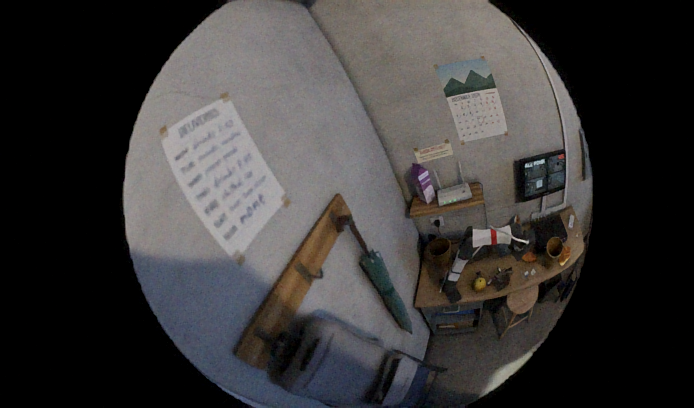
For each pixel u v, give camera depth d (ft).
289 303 1.265
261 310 1.061
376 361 1.265
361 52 2.779
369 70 2.946
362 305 2.115
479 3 1.155
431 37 2.250
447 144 3.254
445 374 3.109
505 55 1.837
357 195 2.528
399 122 3.337
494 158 3.042
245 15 1.133
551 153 2.211
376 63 2.836
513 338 2.745
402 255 3.439
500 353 2.622
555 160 2.191
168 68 0.476
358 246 2.311
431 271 3.919
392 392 0.948
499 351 2.716
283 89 1.711
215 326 0.753
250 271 1.137
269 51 1.556
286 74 1.768
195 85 0.860
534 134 2.402
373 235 2.672
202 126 0.963
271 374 0.893
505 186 3.224
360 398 0.928
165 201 0.694
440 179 3.680
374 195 2.940
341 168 2.342
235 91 1.216
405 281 3.356
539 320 2.424
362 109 3.261
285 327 1.157
